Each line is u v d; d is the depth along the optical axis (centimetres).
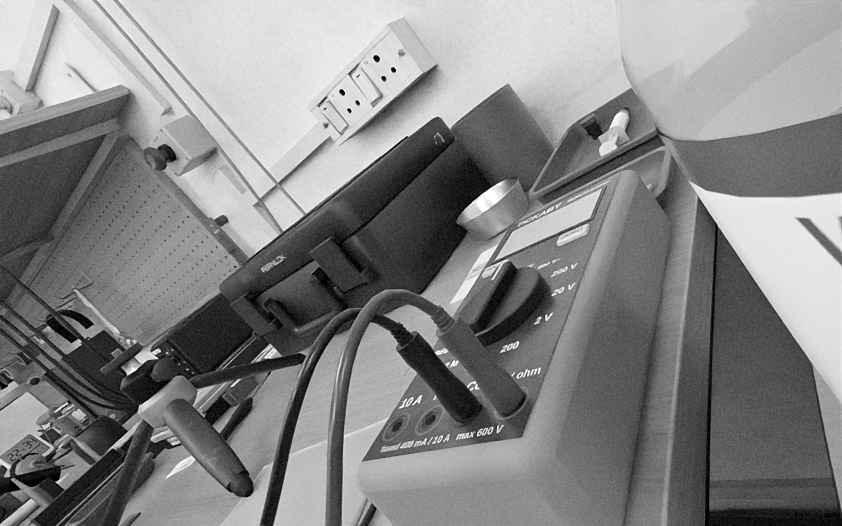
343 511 25.3
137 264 116.8
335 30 65.3
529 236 27.0
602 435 15.4
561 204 28.2
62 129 83.1
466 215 52.1
